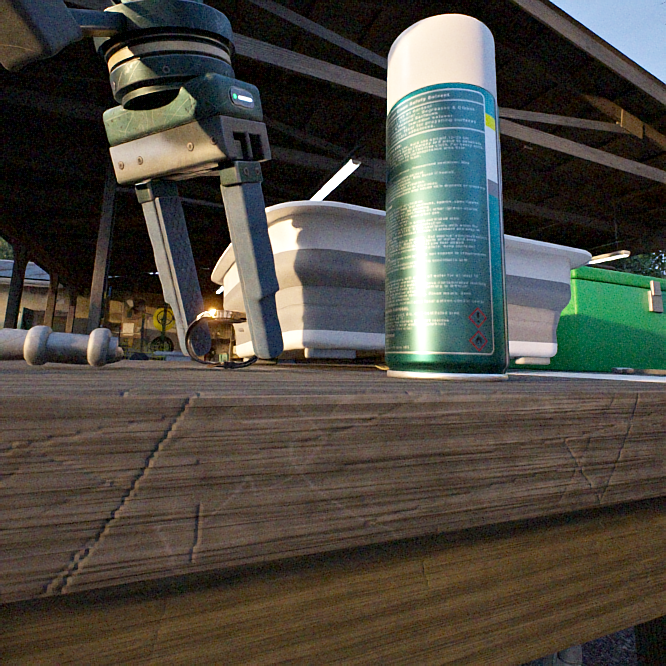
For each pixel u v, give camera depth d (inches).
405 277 8.01
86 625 4.76
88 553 3.20
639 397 5.99
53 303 348.38
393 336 8.12
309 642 5.68
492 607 6.89
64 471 3.21
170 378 5.76
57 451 3.21
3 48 5.86
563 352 26.71
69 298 479.76
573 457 5.31
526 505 4.91
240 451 3.74
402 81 8.80
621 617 7.98
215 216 328.42
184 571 3.45
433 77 8.34
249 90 8.55
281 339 9.61
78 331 478.59
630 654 49.55
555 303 16.22
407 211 8.18
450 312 7.47
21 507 3.08
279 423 3.91
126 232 276.39
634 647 50.81
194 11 7.72
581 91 158.50
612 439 5.64
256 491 3.74
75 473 3.24
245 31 137.89
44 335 7.64
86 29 6.73
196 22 7.75
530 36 148.13
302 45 145.79
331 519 3.97
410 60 8.70
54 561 3.11
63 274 377.04
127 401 3.46
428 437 4.52
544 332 16.37
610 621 7.86
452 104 8.13
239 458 3.73
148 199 9.50
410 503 4.32
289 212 12.30
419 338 7.61
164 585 5.11
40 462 3.16
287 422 3.94
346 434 4.16
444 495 4.50
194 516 3.52
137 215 232.94
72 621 4.71
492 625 6.84
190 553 3.47
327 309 12.61
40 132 174.08
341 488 4.06
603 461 5.51
